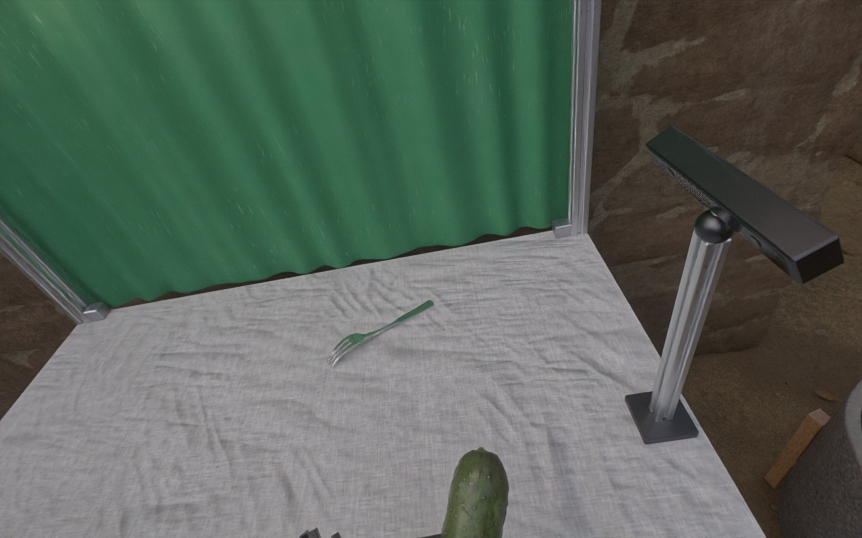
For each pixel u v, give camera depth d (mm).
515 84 673
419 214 811
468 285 749
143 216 769
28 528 548
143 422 646
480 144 728
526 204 815
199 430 617
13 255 757
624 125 870
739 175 296
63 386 737
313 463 546
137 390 699
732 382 1317
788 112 880
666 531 424
